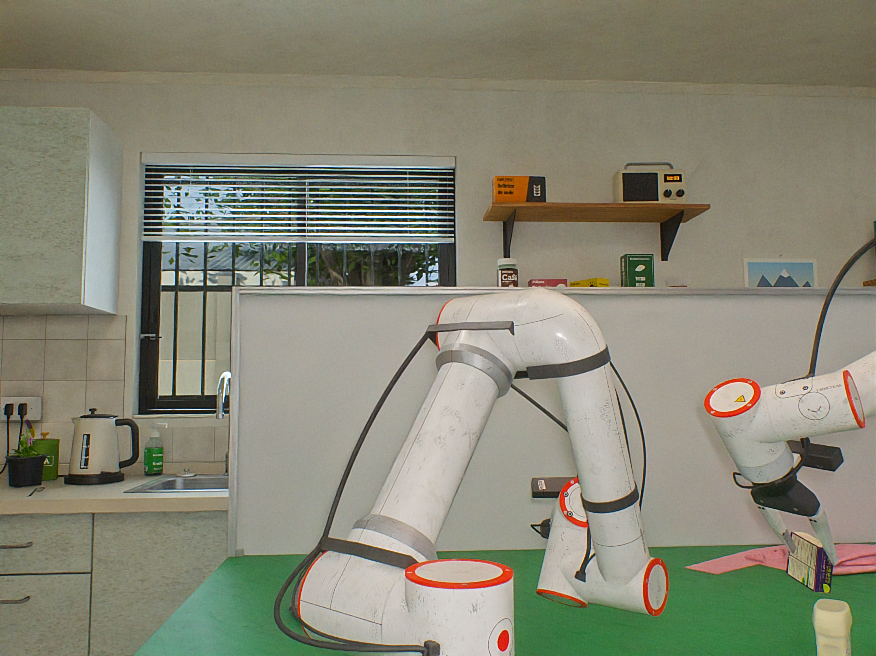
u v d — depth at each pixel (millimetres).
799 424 967
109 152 2562
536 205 2555
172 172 2772
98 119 2463
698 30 2426
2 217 2334
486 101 2809
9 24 2353
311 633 848
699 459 2009
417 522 872
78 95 2709
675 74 2762
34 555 1987
